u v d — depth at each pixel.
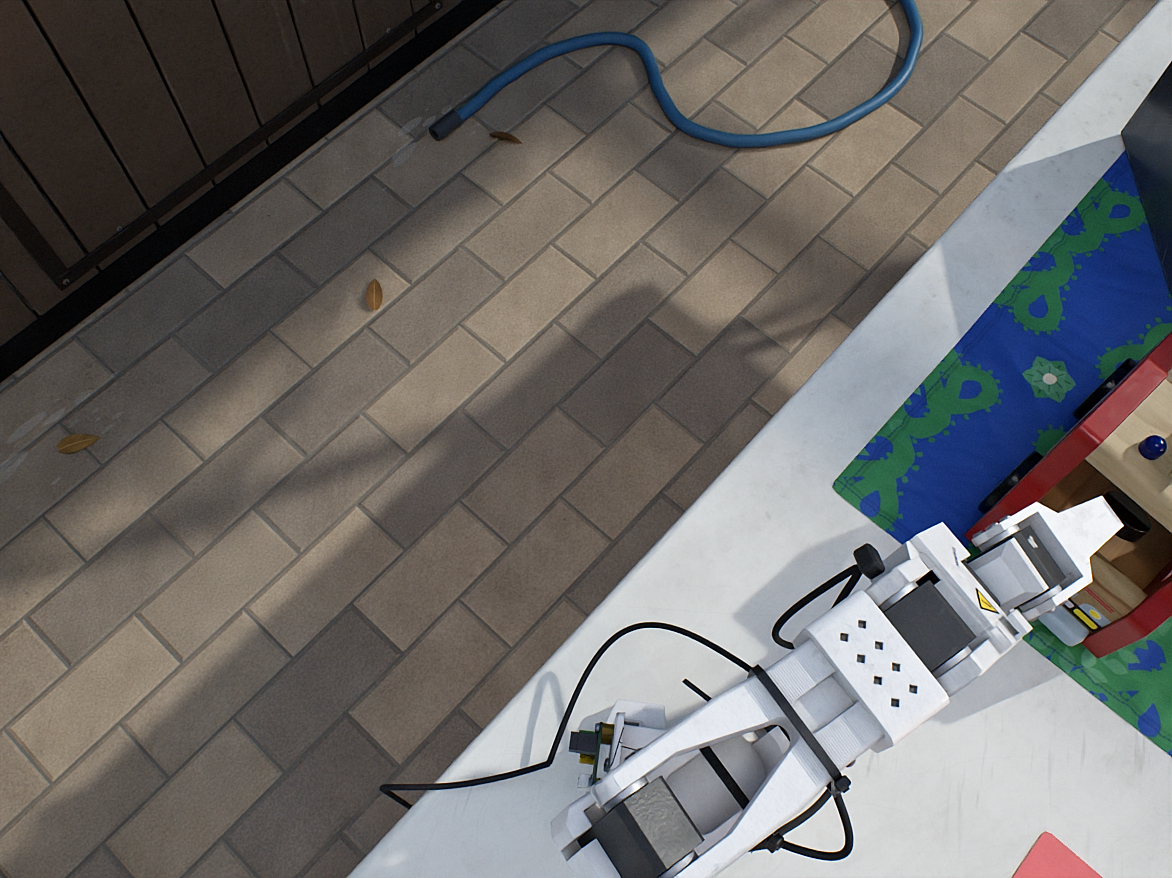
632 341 1.559
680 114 1.718
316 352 1.537
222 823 1.263
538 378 1.528
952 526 0.658
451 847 0.573
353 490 1.447
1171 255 0.733
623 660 0.618
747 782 0.459
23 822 1.257
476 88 1.756
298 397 1.505
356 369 1.527
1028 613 0.468
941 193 1.690
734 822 0.427
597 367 1.539
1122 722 0.611
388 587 1.391
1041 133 0.796
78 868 1.237
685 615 0.631
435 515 1.435
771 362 1.550
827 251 1.636
